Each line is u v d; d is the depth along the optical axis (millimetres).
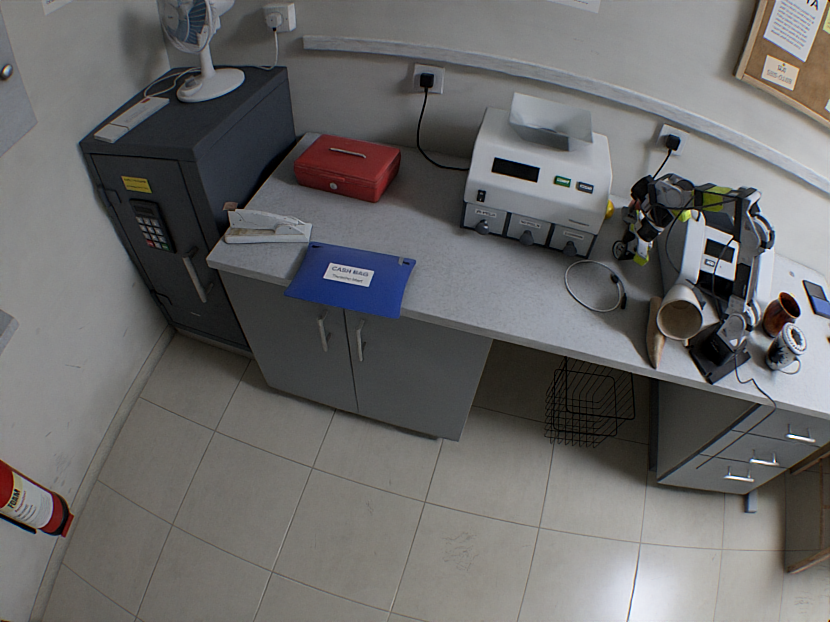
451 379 1184
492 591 1253
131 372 1548
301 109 1344
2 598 796
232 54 1220
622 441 1577
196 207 1095
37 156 883
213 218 1107
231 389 1667
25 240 923
